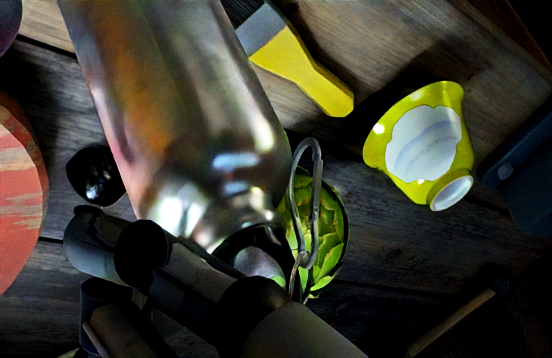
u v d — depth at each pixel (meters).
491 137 0.881
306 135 0.717
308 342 0.204
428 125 0.684
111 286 0.252
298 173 0.725
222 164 0.349
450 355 1.476
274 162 0.363
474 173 0.930
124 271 0.232
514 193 0.932
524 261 1.266
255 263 0.361
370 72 0.686
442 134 0.682
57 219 0.648
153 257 0.230
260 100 0.370
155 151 0.354
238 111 0.356
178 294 0.224
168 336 0.298
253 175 0.357
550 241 1.253
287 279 0.353
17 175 0.528
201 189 0.350
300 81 0.630
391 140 0.695
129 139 0.366
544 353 1.370
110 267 0.236
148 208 0.360
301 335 0.205
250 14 0.550
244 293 0.216
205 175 0.348
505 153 0.897
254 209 0.353
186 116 0.353
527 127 0.885
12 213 0.554
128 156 0.367
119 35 0.377
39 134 0.565
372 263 0.992
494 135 0.880
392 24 0.649
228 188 0.354
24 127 0.507
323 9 0.599
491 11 1.298
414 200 0.707
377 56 0.673
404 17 0.649
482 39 0.724
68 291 0.735
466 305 1.239
